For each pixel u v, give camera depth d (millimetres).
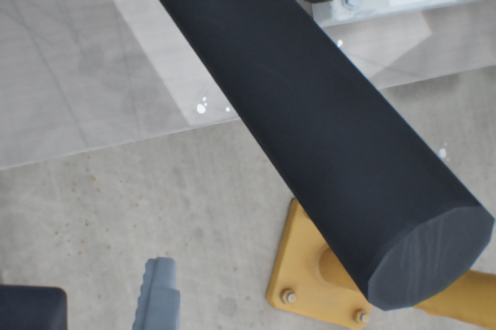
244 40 163
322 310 1521
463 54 581
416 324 1651
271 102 153
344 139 139
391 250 126
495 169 1736
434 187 129
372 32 549
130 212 1398
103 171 1378
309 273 1509
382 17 552
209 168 1459
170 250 1429
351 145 138
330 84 148
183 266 1439
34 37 455
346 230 134
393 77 556
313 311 1514
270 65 156
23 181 1322
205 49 174
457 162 1693
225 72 167
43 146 457
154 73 484
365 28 547
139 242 1405
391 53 555
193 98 495
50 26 458
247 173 1491
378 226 129
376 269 128
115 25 474
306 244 1506
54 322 188
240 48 163
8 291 198
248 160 1492
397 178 131
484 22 589
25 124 453
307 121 145
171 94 489
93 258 1371
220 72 169
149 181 1412
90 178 1369
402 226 126
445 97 1680
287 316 1527
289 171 148
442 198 128
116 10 474
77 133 465
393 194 129
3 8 448
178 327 265
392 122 142
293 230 1495
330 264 1467
